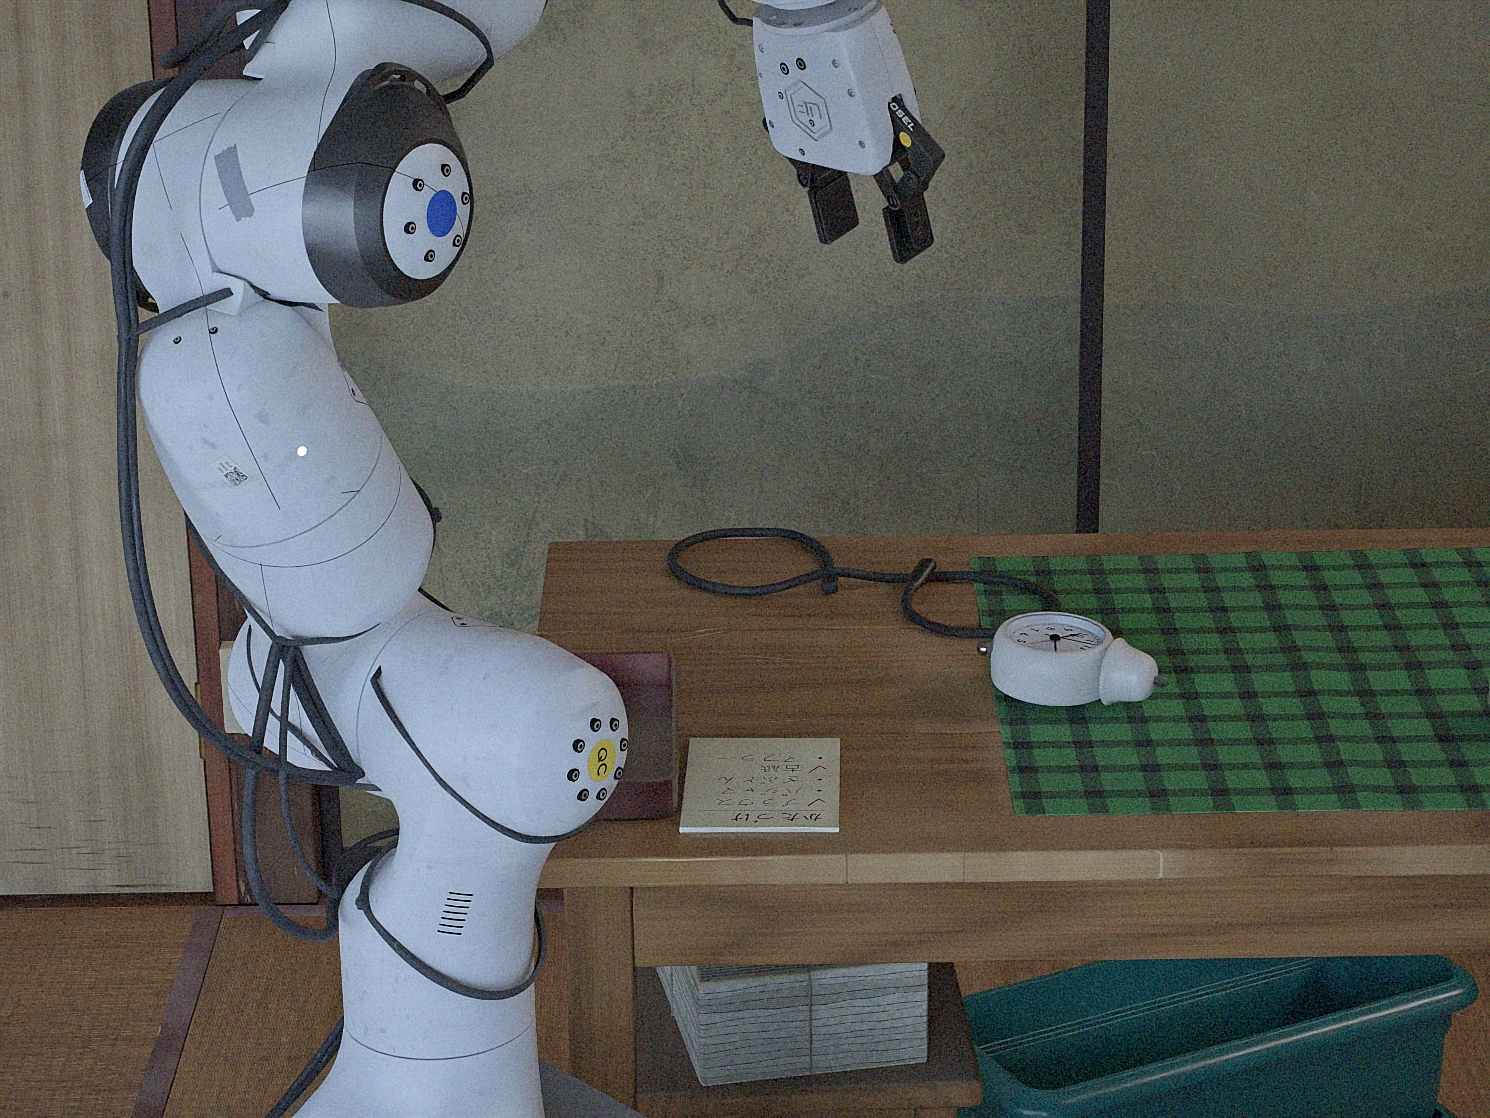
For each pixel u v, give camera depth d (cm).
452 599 379.4
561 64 359.1
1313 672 258.6
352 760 195.2
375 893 199.2
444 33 183.6
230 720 375.1
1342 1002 346.8
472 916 198.0
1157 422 369.0
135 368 179.7
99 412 367.4
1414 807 237.2
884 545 285.7
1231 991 340.9
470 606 379.7
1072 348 369.8
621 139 361.8
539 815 191.5
